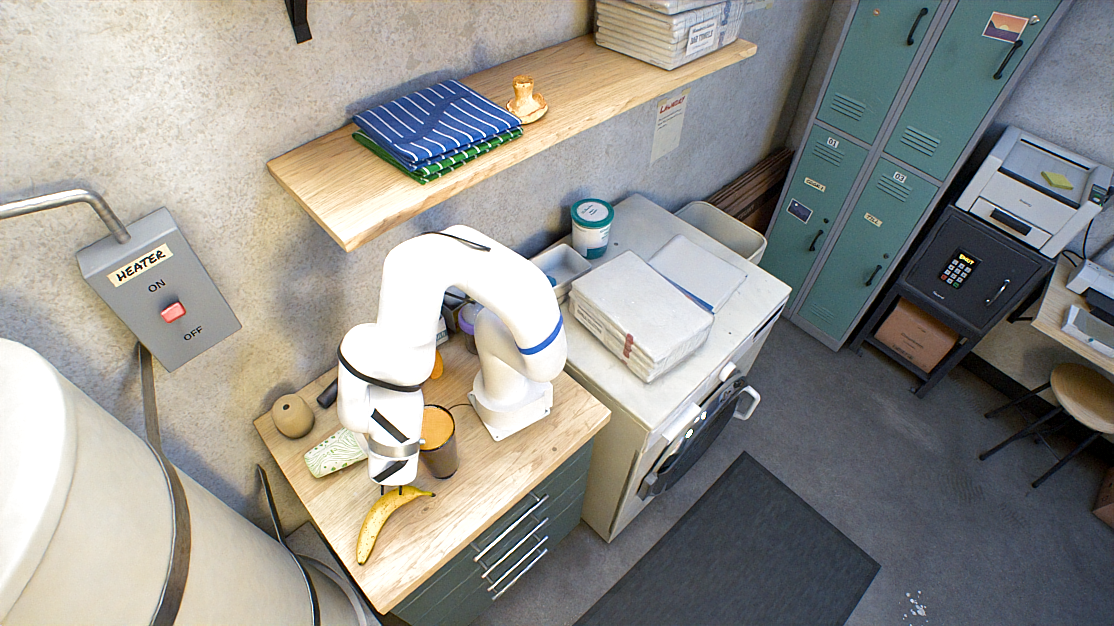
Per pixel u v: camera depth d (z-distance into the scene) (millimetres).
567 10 961
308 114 738
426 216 1050
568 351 1168
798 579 1640
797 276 2173
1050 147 1478
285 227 828
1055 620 1512
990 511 1765
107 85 524
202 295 713
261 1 590
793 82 1956
